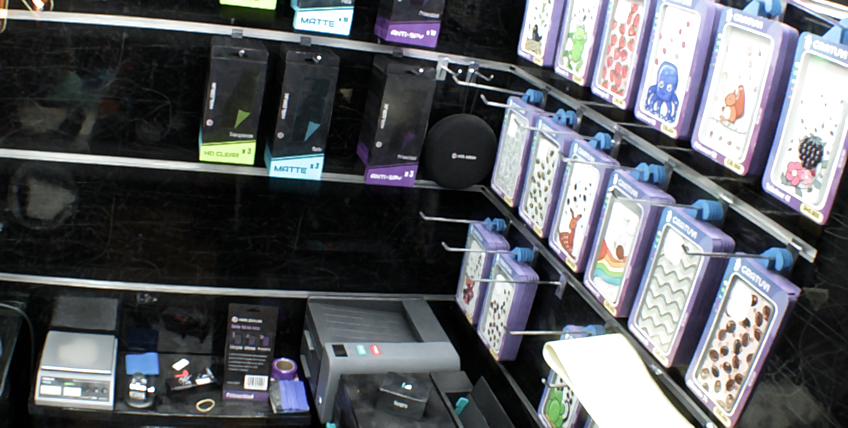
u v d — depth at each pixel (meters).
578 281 1.219
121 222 1.381
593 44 1.146
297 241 1.524
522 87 1.465
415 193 1.566
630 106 1.043
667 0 0.934
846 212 0.482
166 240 1.428
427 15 1.307
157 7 1.239
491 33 1.471
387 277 1.630
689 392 0.918
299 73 1.263
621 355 0.990
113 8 1.212
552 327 1.287
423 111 1.366
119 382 1.385
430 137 1.478
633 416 0.880
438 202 1.593
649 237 0.974
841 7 0.696
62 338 1.395
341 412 1.307
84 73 1.240
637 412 0.890
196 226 1.437
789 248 0.770
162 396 1.383
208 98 1.206
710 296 0.871
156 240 1.421
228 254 1.485
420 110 1.364
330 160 1.474
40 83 1.217
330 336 1.452
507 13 1.464
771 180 0.760
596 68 1.128
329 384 1.354
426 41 1.329
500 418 1.256
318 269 1.567
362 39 1.392
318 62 1.284
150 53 1.270
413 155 1.400
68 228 1.346
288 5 1.319
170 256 1.444
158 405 1.353
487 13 1.450
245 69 1.205
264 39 1.331
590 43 1.154
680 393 0.947
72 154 1.292
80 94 1.253
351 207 1.532
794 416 0.508
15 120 1.225
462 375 1.415
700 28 0.866
